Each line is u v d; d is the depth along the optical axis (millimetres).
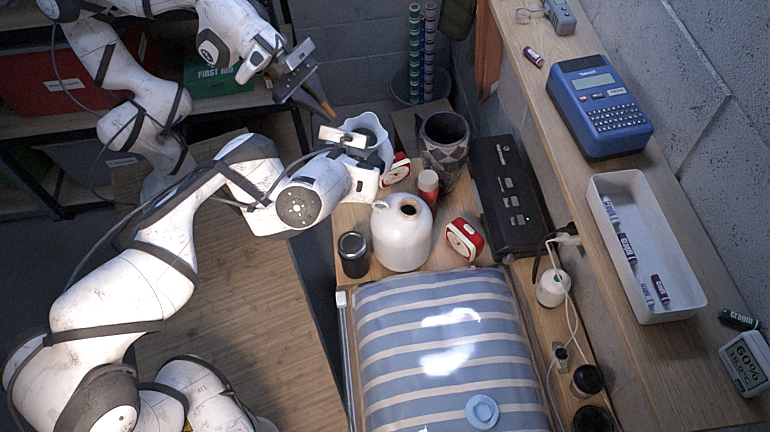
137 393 691
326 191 832
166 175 1554
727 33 708
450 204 1558
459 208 1549
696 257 785
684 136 831
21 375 672
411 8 2174
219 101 2120
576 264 1349
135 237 791
